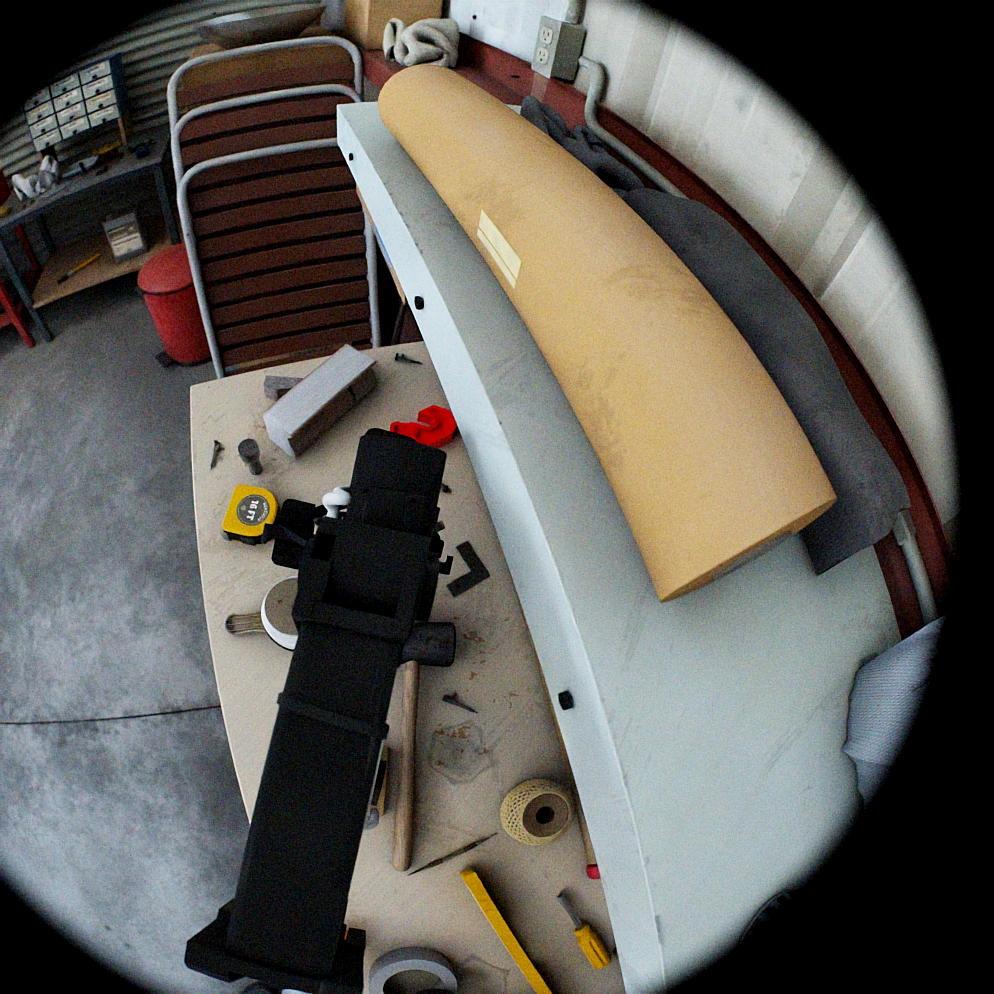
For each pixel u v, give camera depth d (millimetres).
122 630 1355
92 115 1223
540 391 301
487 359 310
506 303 337
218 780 1188
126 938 873
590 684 228
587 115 483
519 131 279
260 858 178
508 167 266
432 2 662
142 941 881
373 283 1165
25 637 1296
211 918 972
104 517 1517
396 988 417
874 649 230
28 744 1133
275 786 199
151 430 1681
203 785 1175
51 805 1053
